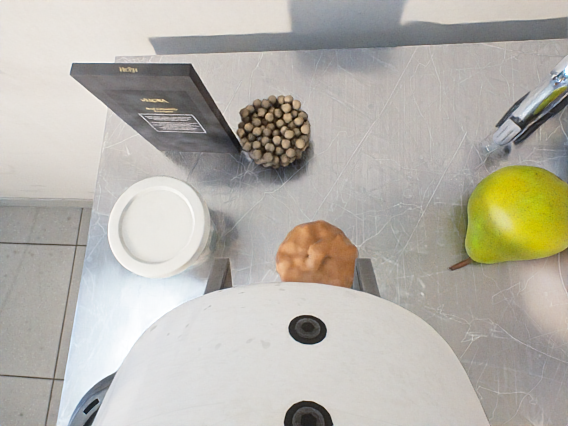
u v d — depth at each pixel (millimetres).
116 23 415
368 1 366
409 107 362
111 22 414
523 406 301
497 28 393
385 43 423
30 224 1345
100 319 359
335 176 358
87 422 228
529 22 383
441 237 334
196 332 73
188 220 305
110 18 408
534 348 308
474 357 312
